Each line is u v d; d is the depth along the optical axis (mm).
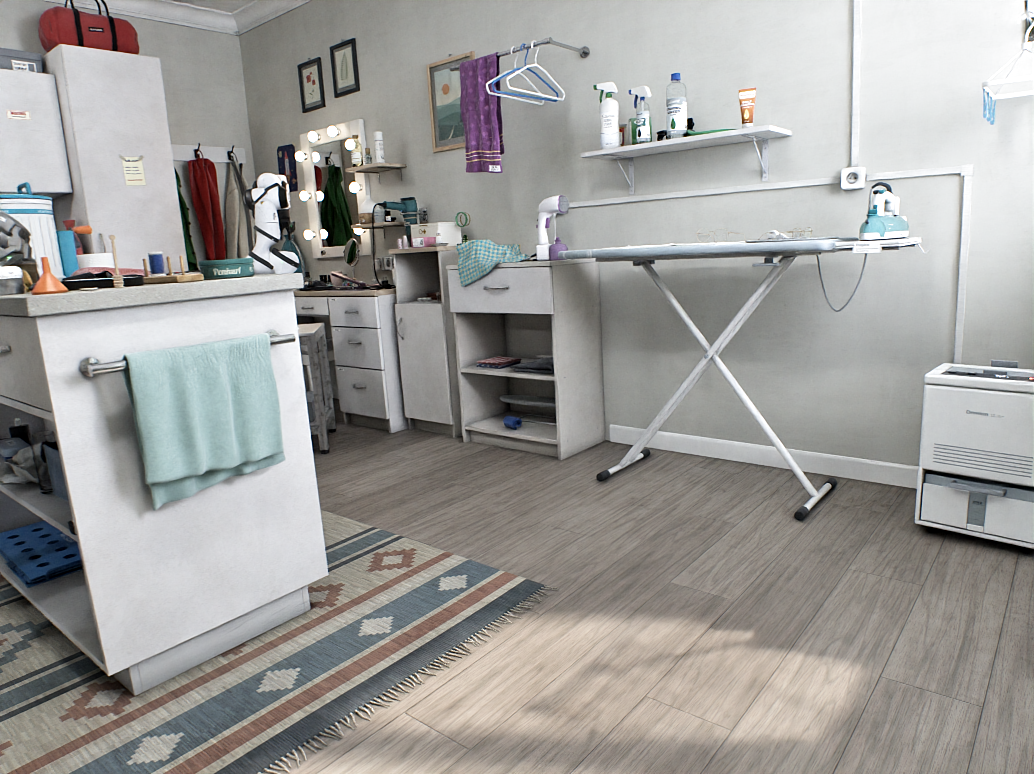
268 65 4509
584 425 3202
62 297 1321
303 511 1812
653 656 1595
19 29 3692
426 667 1605
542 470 2964
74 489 1384
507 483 2828
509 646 1672
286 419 1751
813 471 2729
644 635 1683
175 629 1569
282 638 1753
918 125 2284
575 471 2926
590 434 3248
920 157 2299
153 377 1401
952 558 1958
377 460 3246
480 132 3114
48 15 3503
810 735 1306
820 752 1260
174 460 1456
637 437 3227
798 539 2151
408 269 3651
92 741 1391
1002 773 1173
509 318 3585
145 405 1394
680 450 3095
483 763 1290
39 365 1351
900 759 1227
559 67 3122
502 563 2116
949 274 2312
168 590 1550
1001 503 1953
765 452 2842
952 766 1199
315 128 4319
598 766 1265
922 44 2230
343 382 3869
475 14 3362
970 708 1342
